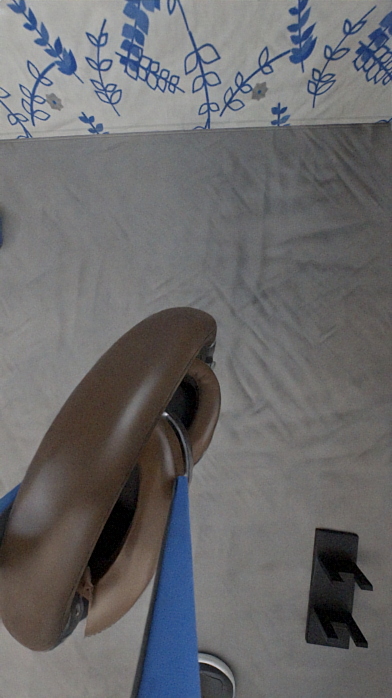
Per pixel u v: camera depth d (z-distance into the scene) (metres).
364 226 0.420
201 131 0.442
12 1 0.277
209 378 0.173
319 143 0.434
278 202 0.427
